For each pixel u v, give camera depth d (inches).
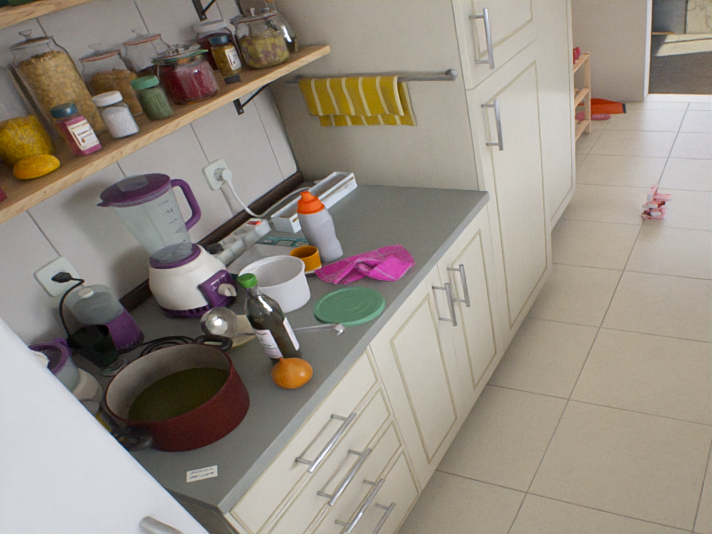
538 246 91.46
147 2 52.95
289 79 66.88
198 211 54.45
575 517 67.92
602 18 158.83
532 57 72.93
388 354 54.81
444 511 71.50
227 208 67.72
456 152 65.42
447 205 66.02
